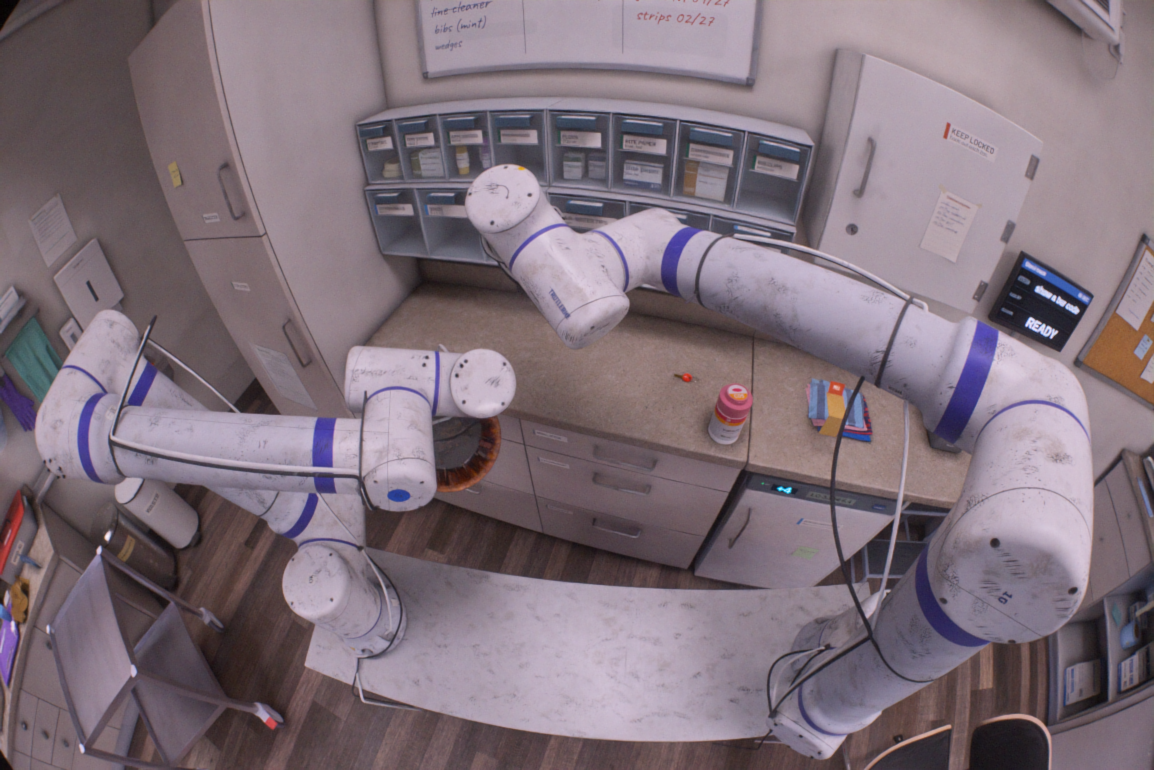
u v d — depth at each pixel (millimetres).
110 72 632
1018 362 256
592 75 899
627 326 1348
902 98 530
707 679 792
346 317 1197
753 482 1079
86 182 800
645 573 1708
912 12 505
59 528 778
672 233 542
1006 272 835
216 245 876
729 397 953
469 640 856
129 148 981
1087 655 842
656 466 1154
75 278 862
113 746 535
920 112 531
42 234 629
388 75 983
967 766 835
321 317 1090
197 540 1600
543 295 529
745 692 762
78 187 762
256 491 627
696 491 1189
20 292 572
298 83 720
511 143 936
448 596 927
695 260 510
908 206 676
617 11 749
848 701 398
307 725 1140
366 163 1061
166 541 1584
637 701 767
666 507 1298
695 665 817
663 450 1069
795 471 988
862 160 655
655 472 1176
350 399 558
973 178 563
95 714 366
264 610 1460
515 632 875
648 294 1328
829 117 759
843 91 646
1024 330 856
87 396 296
